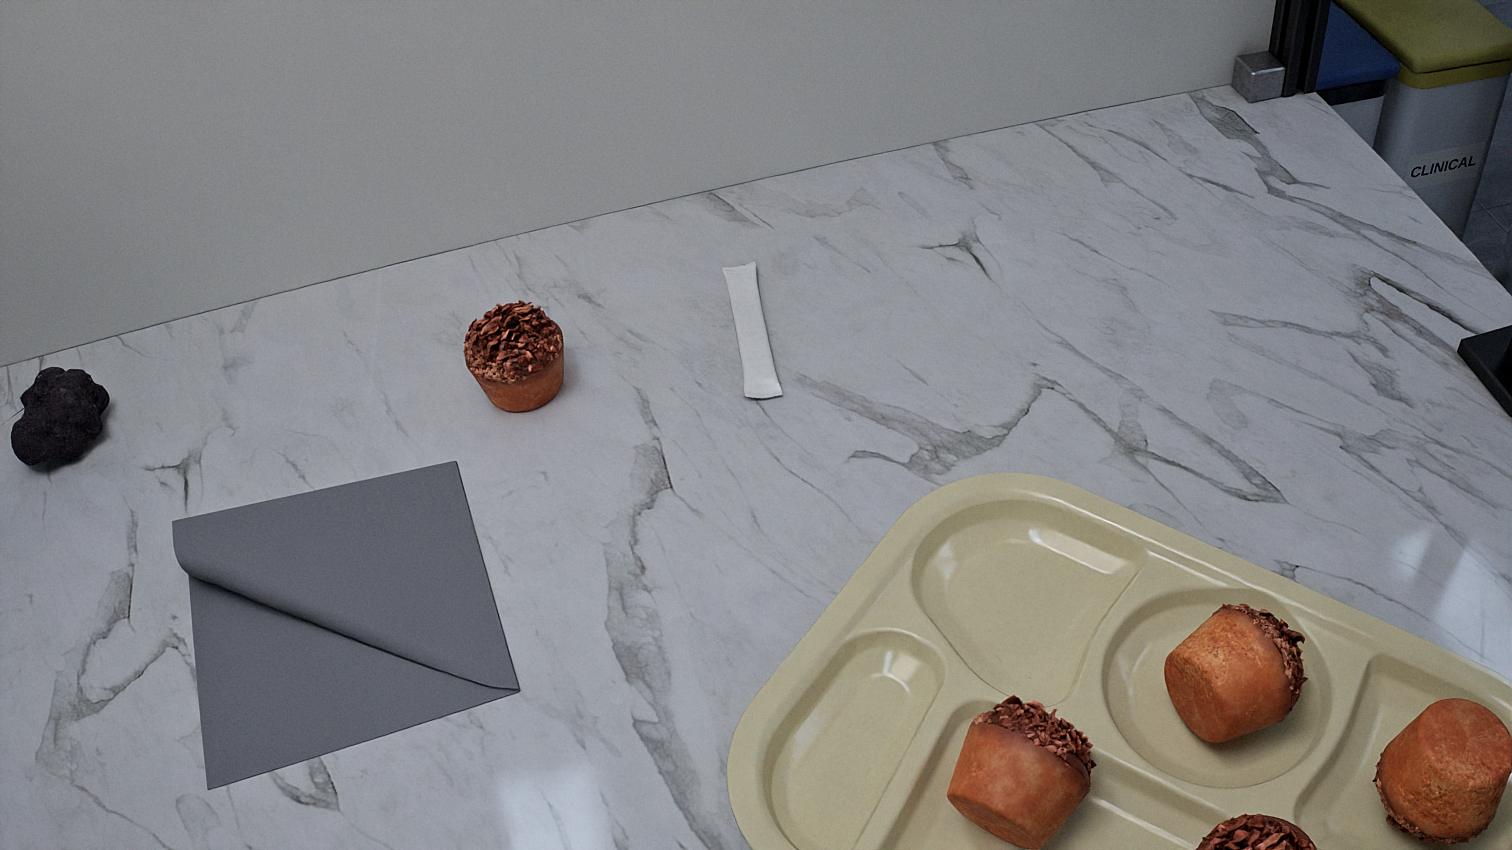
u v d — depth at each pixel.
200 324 0.874
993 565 0.672
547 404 0.788
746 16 0.834
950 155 0.926
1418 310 0.777
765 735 0.596
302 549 0.703
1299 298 0.794
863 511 0.709
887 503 0.712
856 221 0.882
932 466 0.727
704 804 0.596
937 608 0.654
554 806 0.602
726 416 0.767
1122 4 0.893
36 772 0.631
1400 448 0.702
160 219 0.824
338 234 0.869
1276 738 0.585
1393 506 0.675
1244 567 0.631
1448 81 1.570
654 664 0.653
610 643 0.664
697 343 0.813
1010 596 0.658
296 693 0.655
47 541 0.745
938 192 0.897
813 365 0.790
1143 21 0.907
